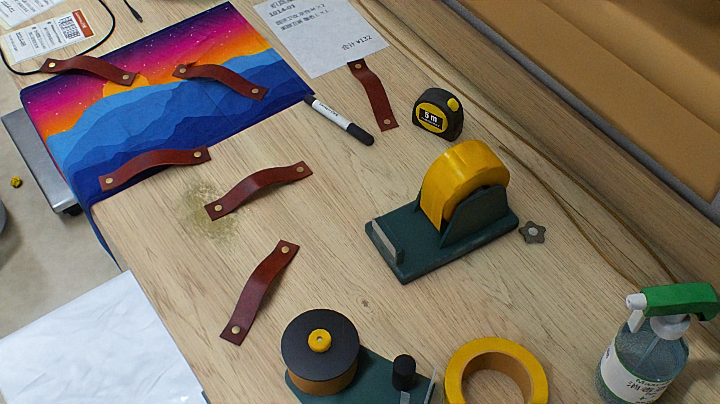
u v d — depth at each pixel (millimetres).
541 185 1041
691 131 568
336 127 1108
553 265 962
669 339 727
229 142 1091
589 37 610
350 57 1198
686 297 682
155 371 1727
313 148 1083
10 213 2001
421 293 938
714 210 914
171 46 1215
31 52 1208
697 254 924
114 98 1144
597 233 992
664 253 972
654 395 795
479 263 964
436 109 1049
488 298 933
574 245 980
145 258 971
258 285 919
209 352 891
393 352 890
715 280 920
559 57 654
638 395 794
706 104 540
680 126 574
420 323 913
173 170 1060
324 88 1157
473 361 844
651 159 963
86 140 1093
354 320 916
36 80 1170
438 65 1187
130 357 1748
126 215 1013
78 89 1156
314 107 1121
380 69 1182
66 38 1228
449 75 1173
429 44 1213
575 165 1044
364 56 1200
